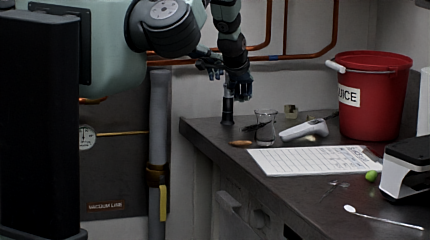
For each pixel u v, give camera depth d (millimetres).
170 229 3062
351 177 2491
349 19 3084
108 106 2898
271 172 2498
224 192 2793
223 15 2500
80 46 2178
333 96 3131
